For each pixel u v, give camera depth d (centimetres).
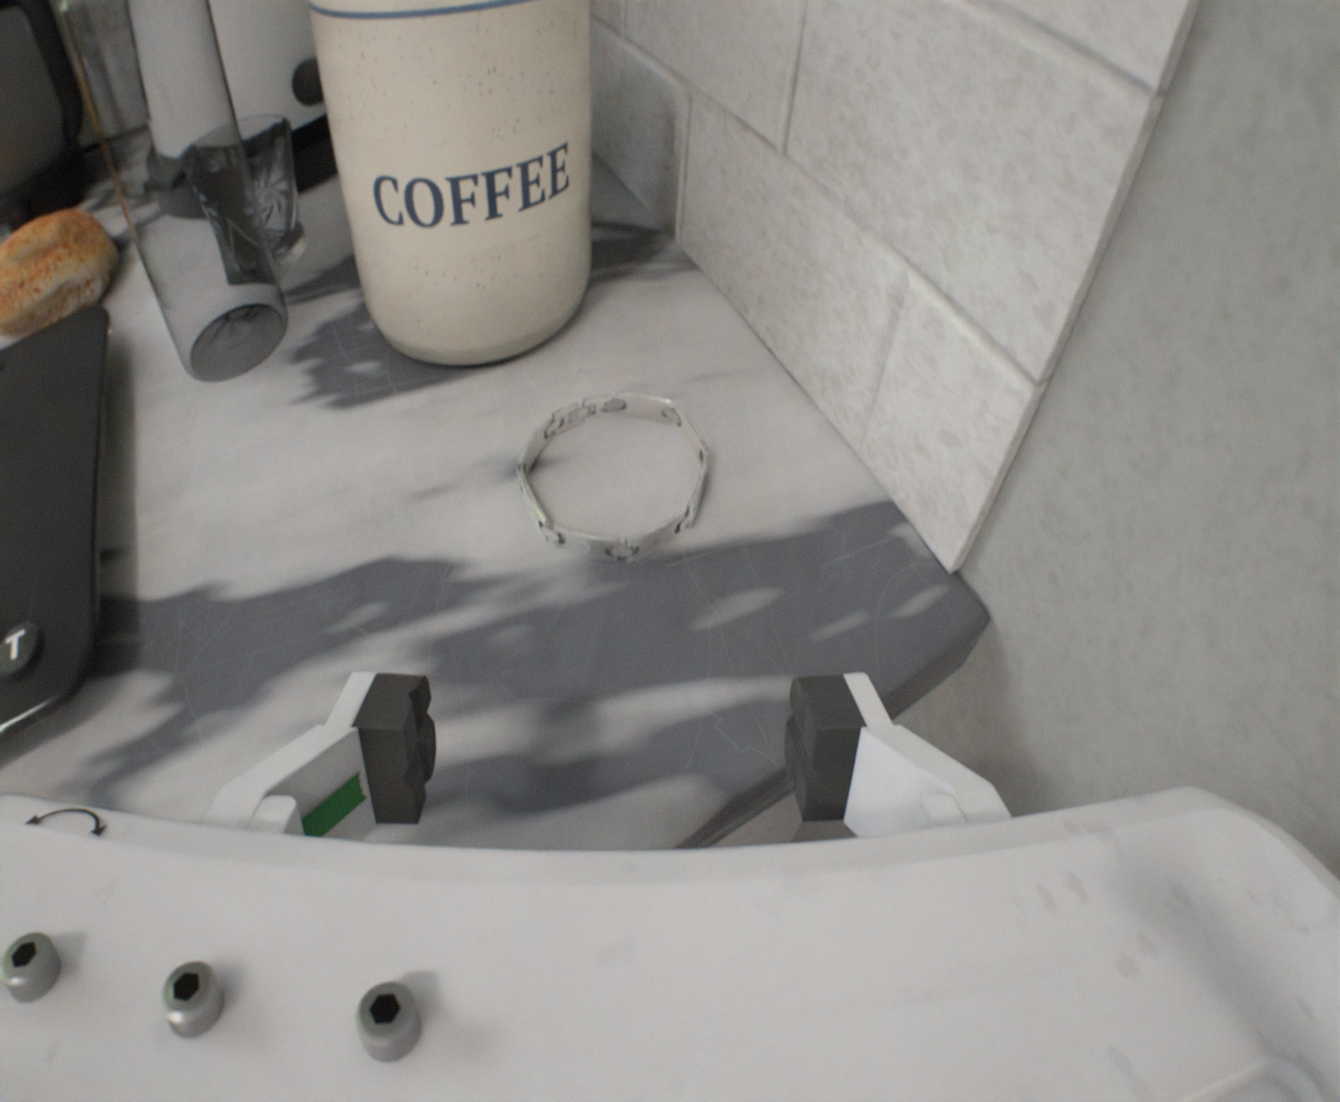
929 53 17.8
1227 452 13.9
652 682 20.7
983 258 18.6
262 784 8.8
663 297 32.4
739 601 22.6
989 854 7.4
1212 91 11.7
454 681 20.1
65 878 5.9
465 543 23.1
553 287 27.7
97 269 29.5
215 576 21.4
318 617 20.9
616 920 6.7
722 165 29.5
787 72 23.6
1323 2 9.0
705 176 31.0
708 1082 5.2
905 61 18.7
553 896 6.8
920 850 7.6
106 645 19.3
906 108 19.3
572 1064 5.3
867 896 7.0
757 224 28.5
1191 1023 5.3
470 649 20.8
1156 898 6.7
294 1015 5.3
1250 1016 5.2
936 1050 5.4
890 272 22.3
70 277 28.0
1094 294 16.3
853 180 22.5
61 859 6.1
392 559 22.5
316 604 21.1
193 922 5.9
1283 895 6.3
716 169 30.0
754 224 28.7
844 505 25.5
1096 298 16.3
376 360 28.4
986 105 16.7
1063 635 20.5
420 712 11.6
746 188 28.4
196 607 20.6
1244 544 14.0
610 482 25.2
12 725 15.5
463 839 17.4
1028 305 17.6
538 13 20.2
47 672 16.5
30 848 6.1
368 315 30.3
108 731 17.6
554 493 24.7
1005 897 6.9
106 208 37.1
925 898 6.9
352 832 10.4
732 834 34.7
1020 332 18.2
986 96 16.6
